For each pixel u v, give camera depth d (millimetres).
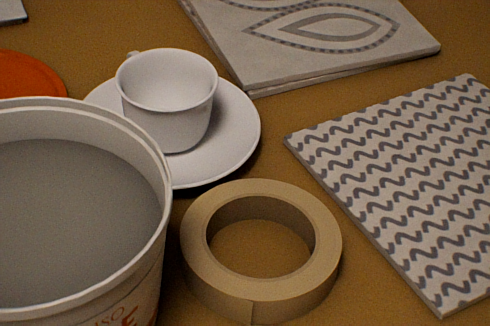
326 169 632
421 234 586
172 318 530
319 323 533
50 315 407
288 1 796
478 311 547
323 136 661
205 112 613
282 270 565
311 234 569
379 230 587
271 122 683
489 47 782
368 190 617
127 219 483
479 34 798
